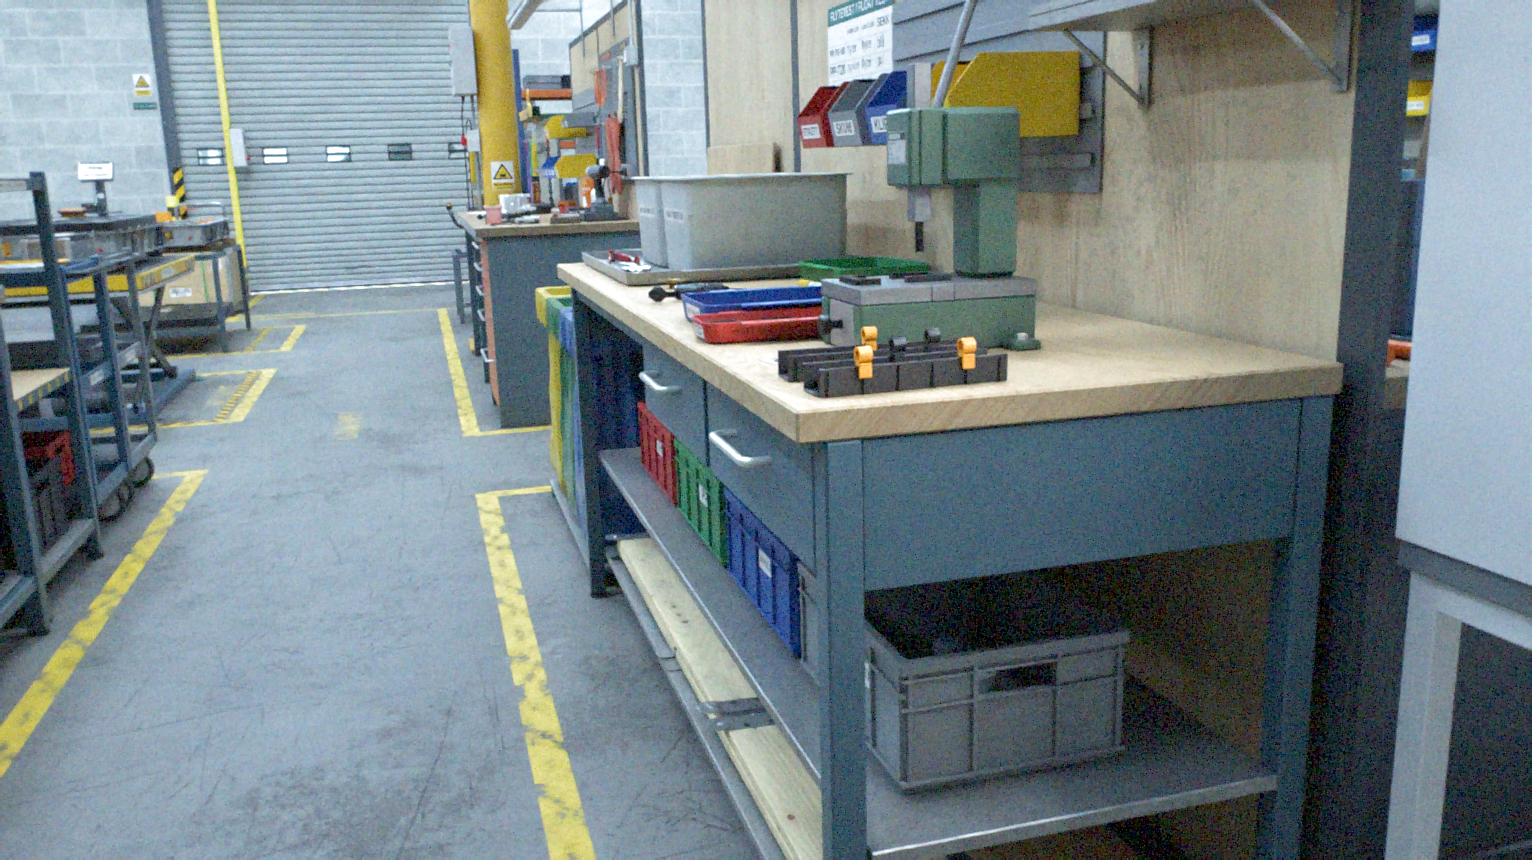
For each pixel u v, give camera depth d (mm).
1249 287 1550
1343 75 1353
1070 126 1874
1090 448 1304
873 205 2790
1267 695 1474
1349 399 1396
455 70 7550
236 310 9092
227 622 3193
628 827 2145
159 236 6643
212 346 8499
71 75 11552
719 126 4093
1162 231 1720
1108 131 1830
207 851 2105
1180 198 1673
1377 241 1334
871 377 1268
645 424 2941
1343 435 1410
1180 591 1754
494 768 2371
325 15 12006
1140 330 1668
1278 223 1487
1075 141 1911
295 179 12238
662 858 2046
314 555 3738
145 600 3379
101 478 4096
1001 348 1546
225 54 11828
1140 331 1659
